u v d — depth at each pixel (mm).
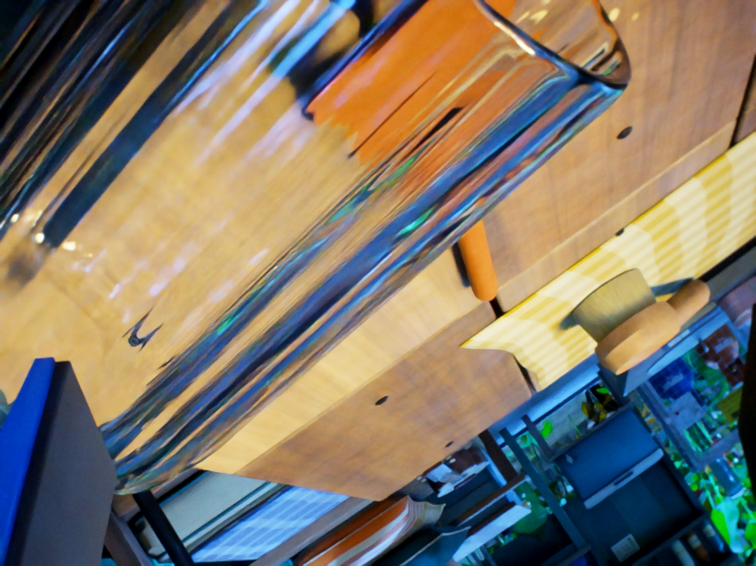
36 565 131
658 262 666
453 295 462
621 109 378
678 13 329
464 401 690
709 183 557
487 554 7420
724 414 7008
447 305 470
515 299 532
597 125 378
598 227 504
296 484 615
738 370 7189
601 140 396
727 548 7179
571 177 414
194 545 2472
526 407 6894
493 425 6738
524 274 500
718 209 634
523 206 411
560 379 6718
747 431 143
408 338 481
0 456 137
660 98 392
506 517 4933
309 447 554
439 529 3765
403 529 3419
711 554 7242
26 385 145
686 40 354
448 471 3251
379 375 509
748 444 143
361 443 619
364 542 3307
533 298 548
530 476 7021
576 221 473
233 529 2525
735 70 415
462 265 432
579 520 7482
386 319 437
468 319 513
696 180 534
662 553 7321
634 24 317
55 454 140
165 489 2448
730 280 3150
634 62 345
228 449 470
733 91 438
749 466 143
